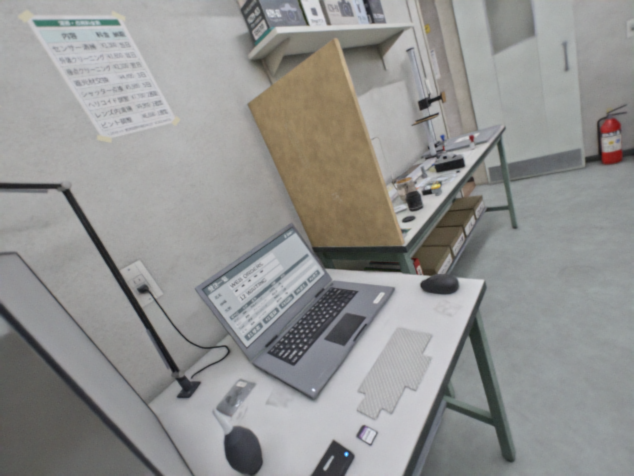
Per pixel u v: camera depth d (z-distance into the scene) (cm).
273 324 81.0
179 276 86.2
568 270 157.9
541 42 236.3
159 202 83.2
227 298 76.0
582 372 109.2
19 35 64.4
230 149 99.7
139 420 44.0
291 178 108.6
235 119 101.5
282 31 93.2
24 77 64.7
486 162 302.8
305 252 94.7
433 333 61.6
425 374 53.5
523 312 144.4
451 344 57.3
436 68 306.8
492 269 183.4
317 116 86.5
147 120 81.7
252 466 47.1
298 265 91.6
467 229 191.5
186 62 90.3
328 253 121.2
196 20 93.1
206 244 92.4
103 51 75.1
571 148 258.9
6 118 62.5
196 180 91.0
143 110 81.1
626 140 245.8
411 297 75.5
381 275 91.3
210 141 94.7
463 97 289.8
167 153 85.2
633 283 135.1
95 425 62.8
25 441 55.6
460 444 103.4
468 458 98.7
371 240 98.7
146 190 80.9
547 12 226.2
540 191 253.1
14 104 63.4
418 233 96.9
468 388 120.5
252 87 107.1
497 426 88.2
